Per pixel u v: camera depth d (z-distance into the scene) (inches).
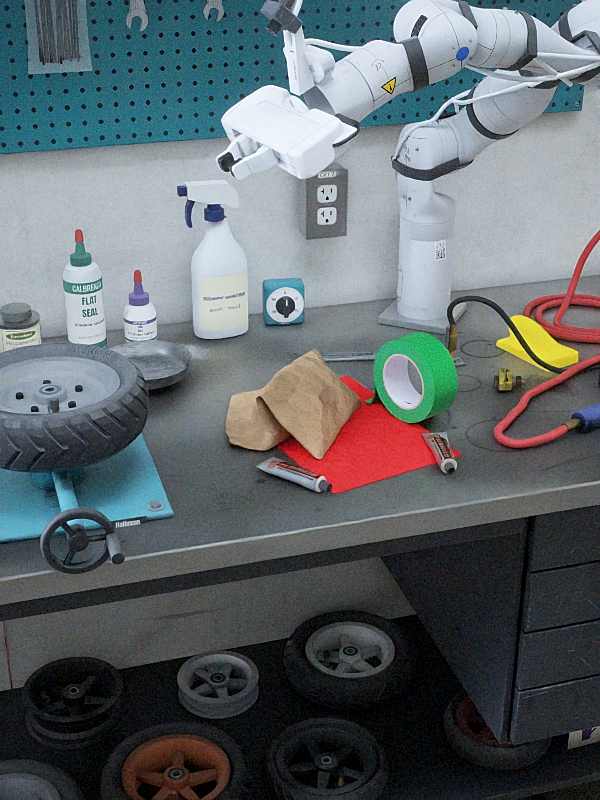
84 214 79.57
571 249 91.39
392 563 89.77
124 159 78.79
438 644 82.61
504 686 72.66
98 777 83.74
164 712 89.59
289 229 84.16
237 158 56.92
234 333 81.99
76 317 78.41
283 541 61.03
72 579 58.44
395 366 71.87
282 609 98.01
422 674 93.43
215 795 78.74
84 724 86.19
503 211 88.36
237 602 96.43
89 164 78.27
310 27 77.79
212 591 95.29
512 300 88.10
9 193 77.60
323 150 53.36
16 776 80.76
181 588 62.30
